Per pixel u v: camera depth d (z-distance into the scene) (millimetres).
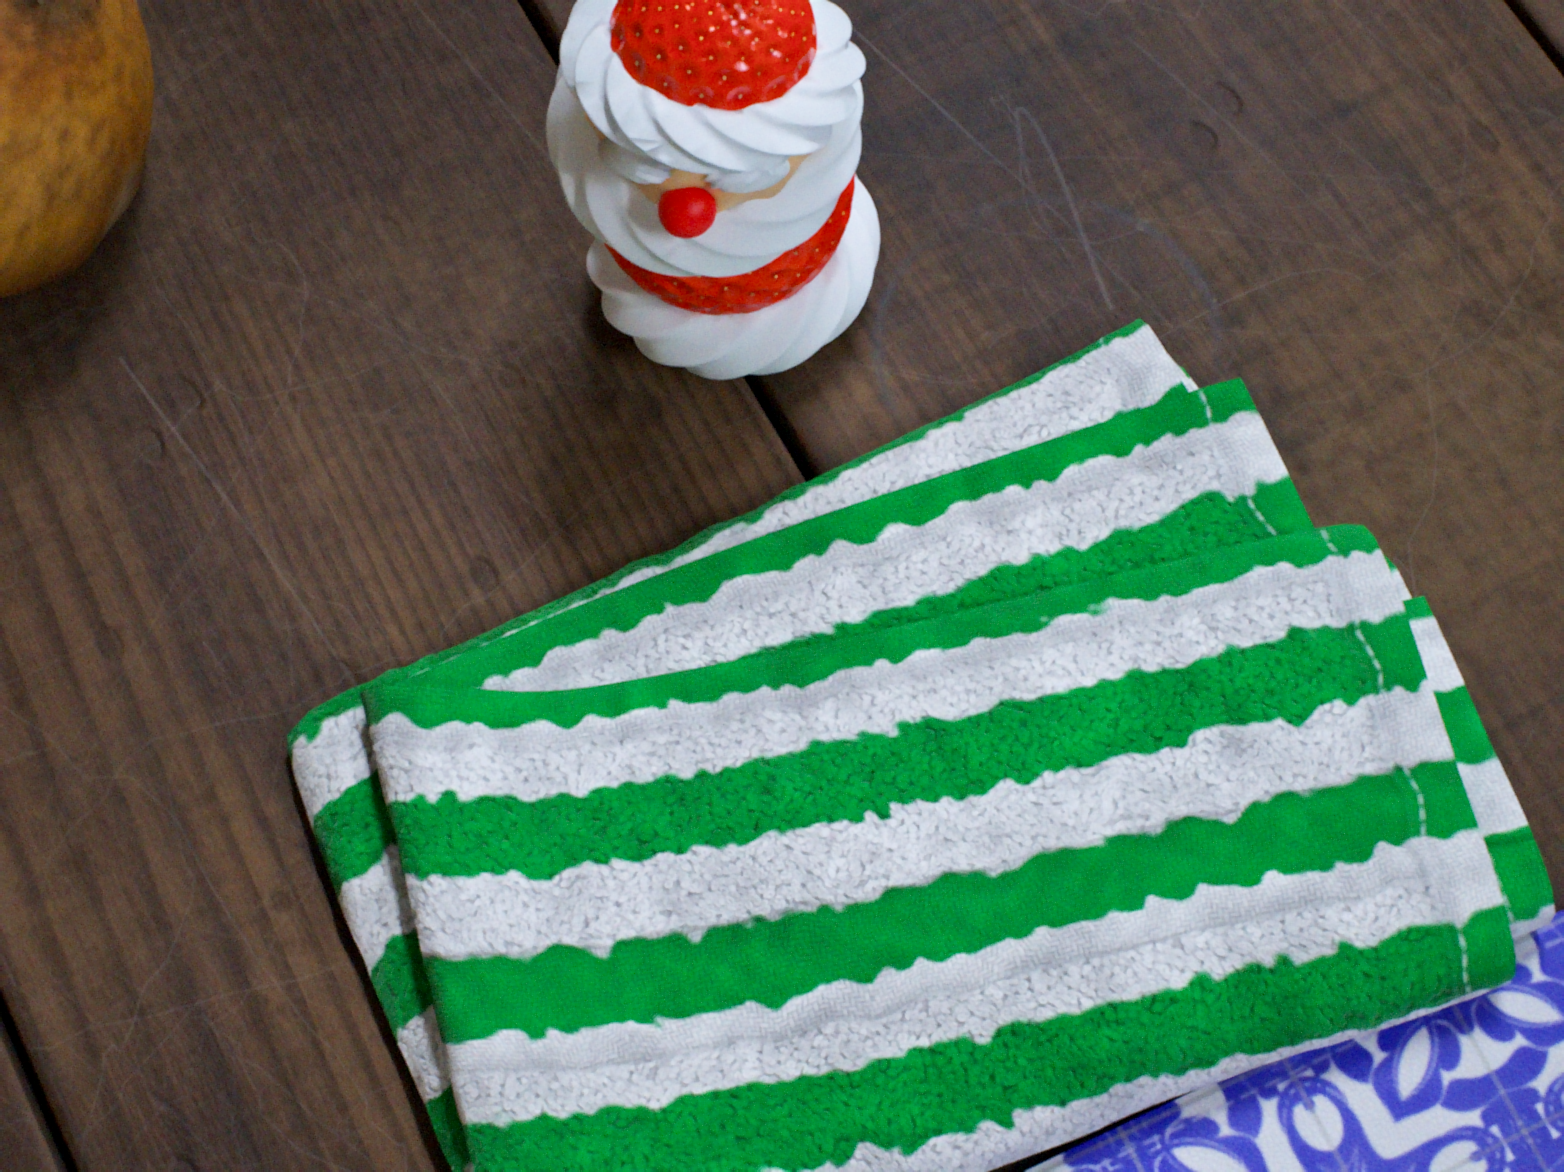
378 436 522
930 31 551
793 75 461
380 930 475
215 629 508
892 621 490
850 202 498
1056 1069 449
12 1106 474
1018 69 546
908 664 483
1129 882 460
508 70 553
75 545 517
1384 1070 461
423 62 555
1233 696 474
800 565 496
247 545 515
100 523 518
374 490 518
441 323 531
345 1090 473
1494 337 517
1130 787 469
